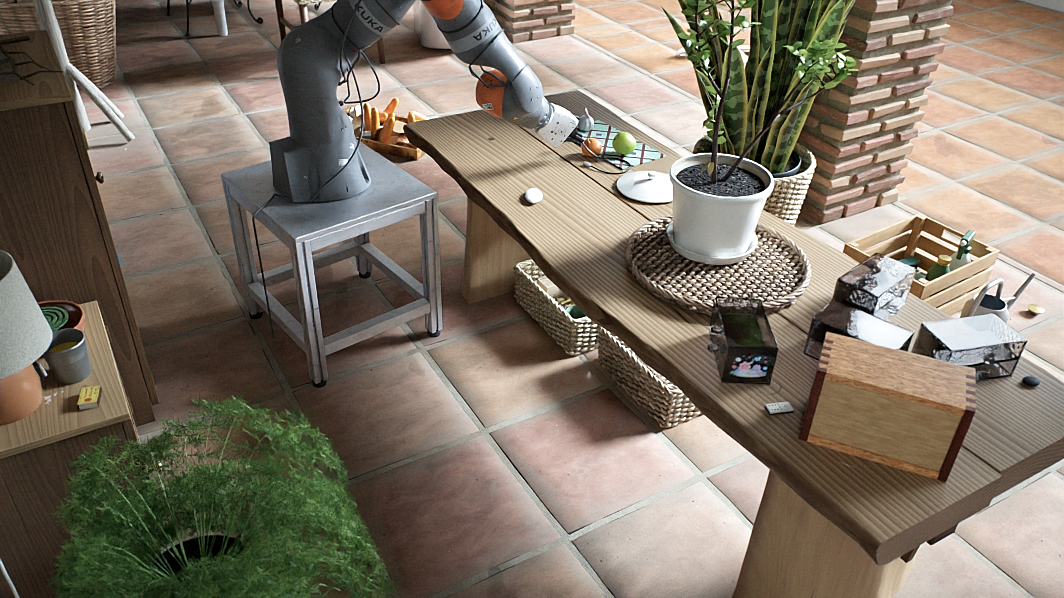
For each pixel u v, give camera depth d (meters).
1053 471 2.281
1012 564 2.023
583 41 5.188
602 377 2.552
